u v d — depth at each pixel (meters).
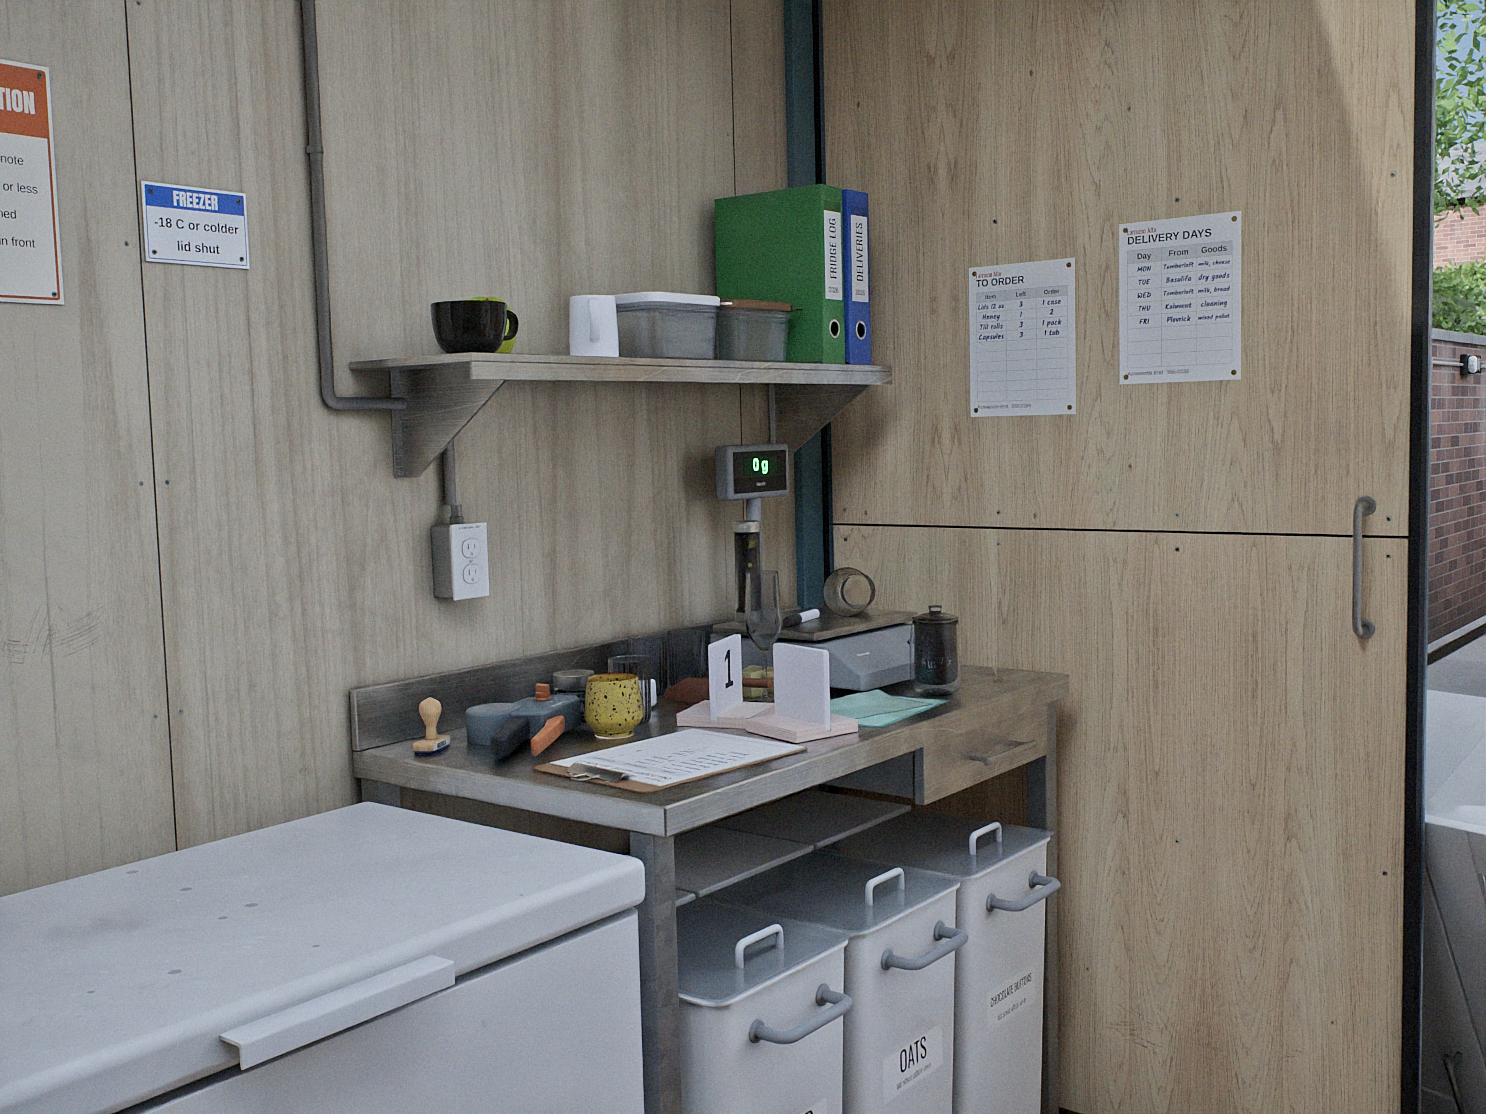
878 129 2.894
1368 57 2.335
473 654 2.336
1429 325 2.334
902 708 2.351
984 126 2.754
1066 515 2.719
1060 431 2.712
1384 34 2.318
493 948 1.562
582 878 1.678
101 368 1.840
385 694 2.180
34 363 1.774
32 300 1.766
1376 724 2.414
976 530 2.836
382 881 1.682
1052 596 2.750
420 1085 1.495
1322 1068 2.516
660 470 2.672
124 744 1.881
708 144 2.748
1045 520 2.746
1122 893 2.715
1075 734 2.745
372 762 2.126
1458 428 9.009
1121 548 2.659
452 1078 1.528
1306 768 2.490
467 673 2.304
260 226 2.010
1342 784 2.456
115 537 1.862
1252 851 2.559
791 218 2.629
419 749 2.108
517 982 1.597
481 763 2.046
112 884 1.698
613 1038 1.720
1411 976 2.411
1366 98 2.342
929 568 2.908
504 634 2.387
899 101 2.860
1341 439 2.410
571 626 2.507
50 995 1.359
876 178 2.906
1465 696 2.678
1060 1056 2.822
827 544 3.054
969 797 2.896
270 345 2.028
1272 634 2.506
